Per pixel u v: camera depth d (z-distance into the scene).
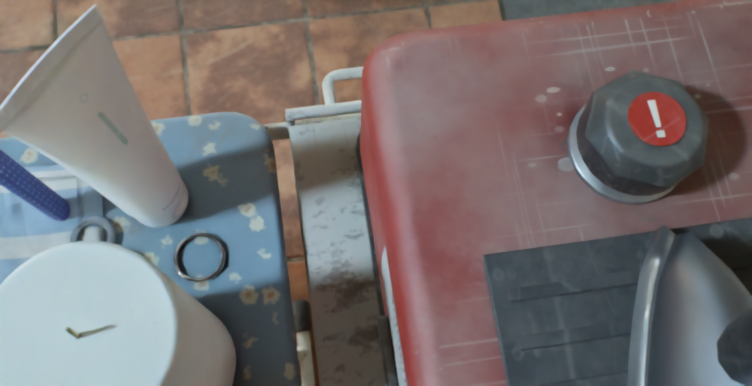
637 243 0.307
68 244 0.268
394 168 0.319
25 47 1.419
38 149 0.289
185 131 0.446
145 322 0.260
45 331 0.257
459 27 0.343
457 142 0.321
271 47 1.439
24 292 0.261
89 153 0.310
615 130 0.290
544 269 0.302
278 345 0.408
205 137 0.445
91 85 0.288
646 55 0.338
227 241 0.426
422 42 0.336
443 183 0.315
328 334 0.428
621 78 0.304
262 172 0.440
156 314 0.261
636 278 0.300
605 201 0.315
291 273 1.301
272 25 1.455
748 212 0.316
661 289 0.278
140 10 1.452
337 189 0.456
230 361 0.382
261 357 0.406
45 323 0.258
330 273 0.440
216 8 1.461
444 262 0.304
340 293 0.436
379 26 1.464
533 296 0.296
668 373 0.257
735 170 0.322
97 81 0.290
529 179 0.317
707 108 0.331
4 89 1.388
